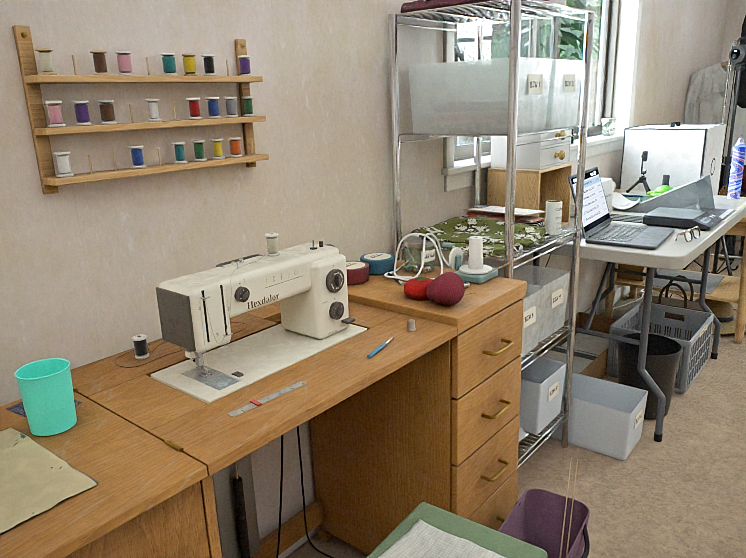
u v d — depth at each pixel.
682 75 4.123
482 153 2.423
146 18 1.194
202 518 0.877
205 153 1.343
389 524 1.604
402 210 1.929
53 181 1.055
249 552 1.473
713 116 4.211
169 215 1.298
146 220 1.258
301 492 1.760
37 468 0.847
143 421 0.964
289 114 1.511
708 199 2.600
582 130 1.911
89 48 1.120
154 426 0.948
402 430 1.492
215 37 1.318
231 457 0.874
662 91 3.833
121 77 1.114
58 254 1.132
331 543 1.783
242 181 1.432
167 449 0.884
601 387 2.320
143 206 1.249
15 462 0.857
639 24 3.294
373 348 1.214
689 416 2.403
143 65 1.204
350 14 1.622
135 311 1.270
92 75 1.075
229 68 1.357
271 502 1.670
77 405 1.025
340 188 1.694
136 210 1.238
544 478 2.049
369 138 1.756
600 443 2.164
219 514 1.411
